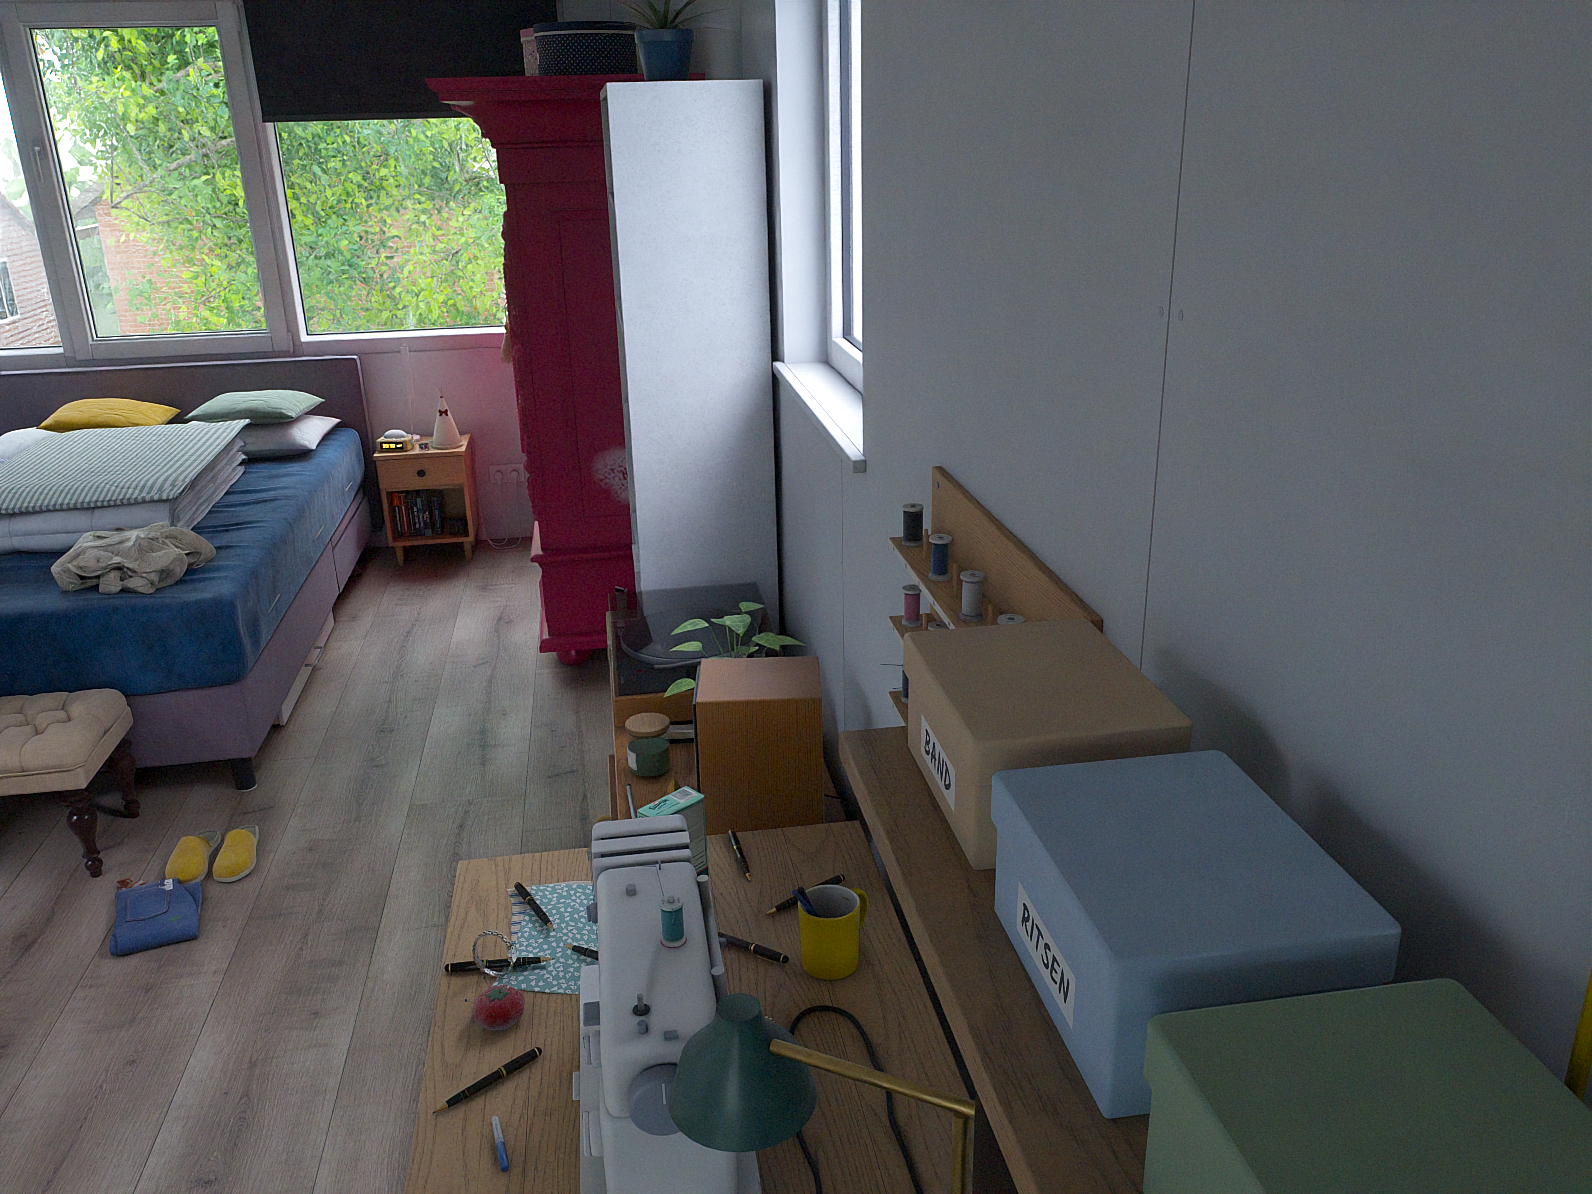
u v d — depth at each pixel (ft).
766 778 6.743
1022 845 2.167
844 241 8.379
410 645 15.420
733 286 8.865
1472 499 1.897
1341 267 2.183
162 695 11.547
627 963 3.974
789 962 5.474
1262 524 2.515
